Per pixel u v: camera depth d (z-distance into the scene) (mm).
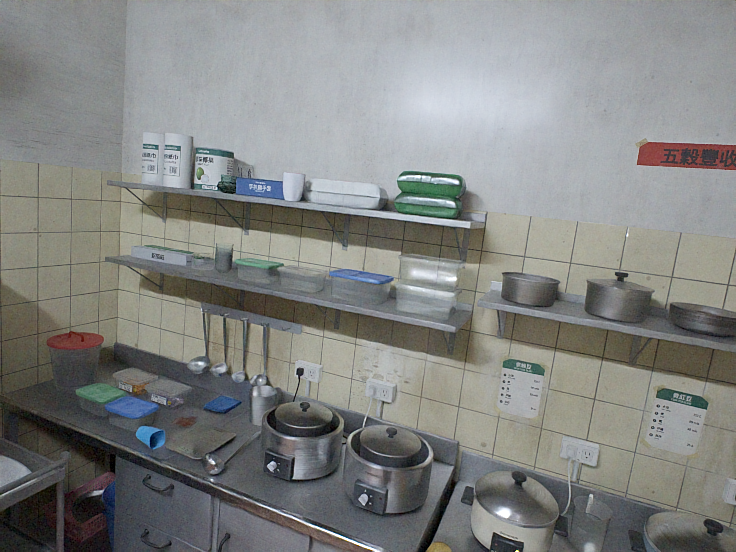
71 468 2418
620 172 1561
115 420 1914
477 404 1825
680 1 1452
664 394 1575
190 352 2359
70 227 2213
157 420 1952
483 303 1497
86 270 2324
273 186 1839
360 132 1898
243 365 2215
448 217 1609
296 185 1745
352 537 1397
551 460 1739
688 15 1448
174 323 2381
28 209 2026
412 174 1637
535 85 1634
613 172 1569
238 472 1656
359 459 1520
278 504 1509
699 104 1460
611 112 1554
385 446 1560
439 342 1859
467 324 1809
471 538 1523
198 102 2189
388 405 1970
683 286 1525
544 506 1403
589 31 1555
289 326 2109
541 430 1744
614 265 1596
